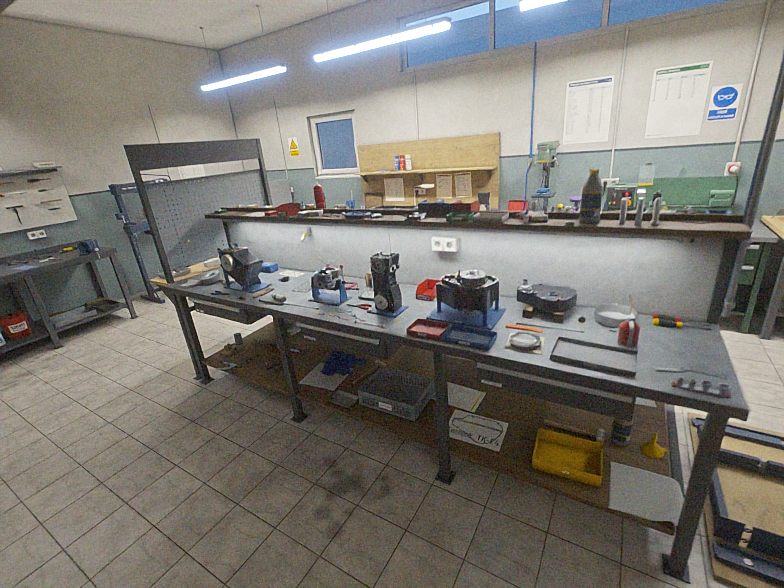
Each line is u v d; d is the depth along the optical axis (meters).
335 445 2.435
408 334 1.856
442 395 1.907
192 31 5.072
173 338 4.128
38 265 3.992
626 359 1.499
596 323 1.795
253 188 3.603
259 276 2.952
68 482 2.341
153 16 4.433
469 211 2.116
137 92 5.166
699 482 1.402
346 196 5.756
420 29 3.477
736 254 1.601
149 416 2.885
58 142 4.522
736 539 1.645
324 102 5.379
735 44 3.139
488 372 1.686
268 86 5.794
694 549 1.666
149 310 4.986
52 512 2.144
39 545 1.960
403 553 1.760
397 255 2.047
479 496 2.002
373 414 2.351
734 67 3.187
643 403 2.232
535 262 2.019
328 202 5.980
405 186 5.138
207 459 2.419
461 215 2.068
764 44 3.057
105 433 2.744
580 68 3.729
